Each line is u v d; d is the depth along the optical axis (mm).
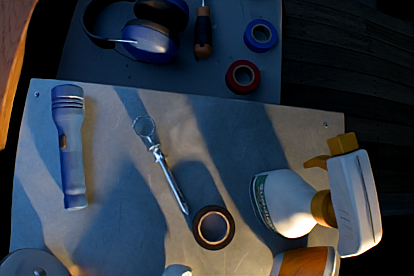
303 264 318
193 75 505
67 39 490
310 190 272
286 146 419
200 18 501
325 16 1639
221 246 366
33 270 287
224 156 404
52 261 322
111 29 503
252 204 388
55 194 366
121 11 512
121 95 403
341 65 1586
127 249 365
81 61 485
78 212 366
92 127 389
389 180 1494
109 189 377
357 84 1577
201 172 396
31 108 383
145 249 368
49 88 392
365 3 1724
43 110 385
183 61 508
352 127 1520
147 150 372
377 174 1489
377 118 1554
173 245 373
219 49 521
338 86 1557
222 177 398
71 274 331
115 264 360
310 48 1579
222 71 514
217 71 513
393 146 1537
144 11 457
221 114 416
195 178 393
